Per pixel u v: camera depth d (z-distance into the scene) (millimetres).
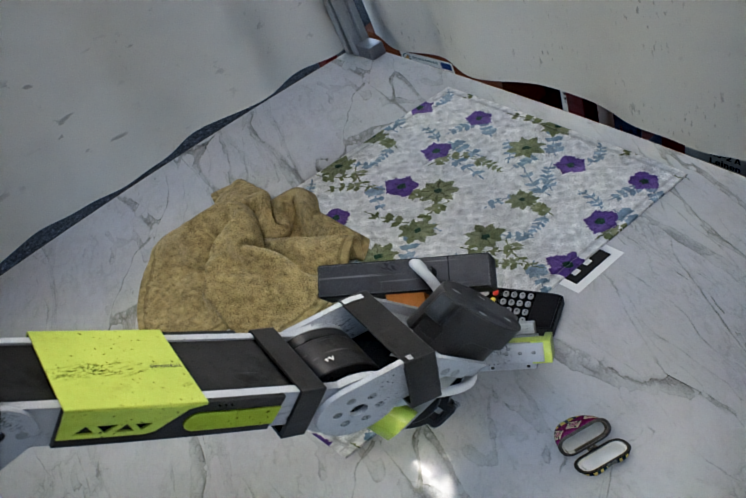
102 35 952
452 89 1062
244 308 839
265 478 721
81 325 920
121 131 1043
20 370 375
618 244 817
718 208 817
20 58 895
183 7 999
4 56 883
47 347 395
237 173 1049
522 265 823
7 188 1003
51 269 1006
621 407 687
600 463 649
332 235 868
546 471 662
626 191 860
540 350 607
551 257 821
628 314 754
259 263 851
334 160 1020
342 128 1064
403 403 504
